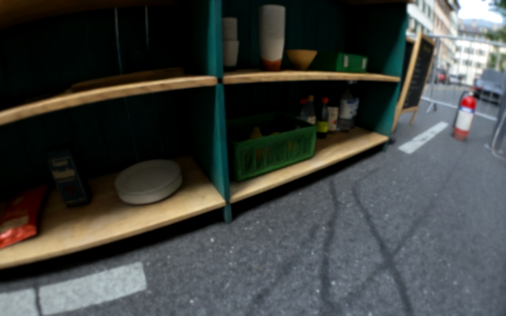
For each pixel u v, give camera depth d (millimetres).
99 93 345
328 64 882
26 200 446
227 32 632
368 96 1192
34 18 386
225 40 645
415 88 1444
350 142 1051
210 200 615
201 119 642
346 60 848
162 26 665
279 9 585
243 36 849
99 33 556
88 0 417
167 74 528
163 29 671
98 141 680
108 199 589
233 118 906
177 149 875
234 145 644
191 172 767
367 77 801
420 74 1395
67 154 483
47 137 563
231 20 620
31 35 419
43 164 575
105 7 517
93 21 528
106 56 599
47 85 511
